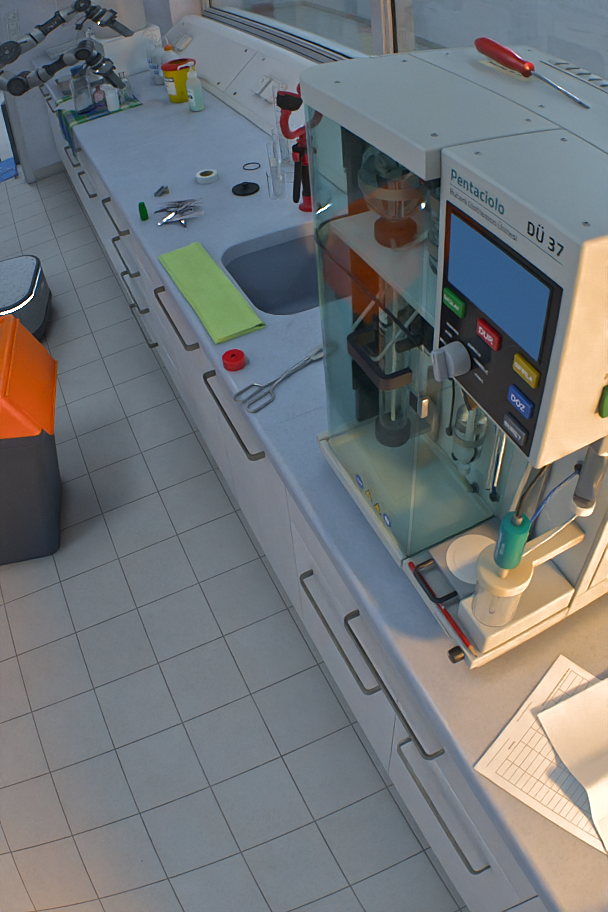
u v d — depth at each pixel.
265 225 1.749
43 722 1.843
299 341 1.426
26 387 1.862
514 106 0.617
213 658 1.953
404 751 1.295
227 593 2.092
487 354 0.613
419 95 0.640
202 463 2.442
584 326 0.500
